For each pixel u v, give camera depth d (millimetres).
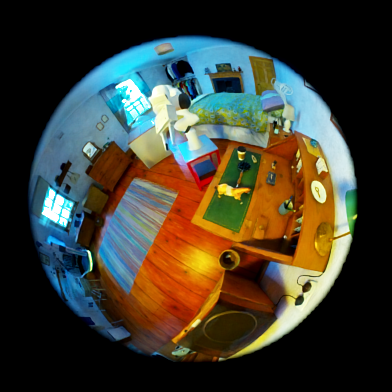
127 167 2779
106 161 2050
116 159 2273
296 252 226
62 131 820
